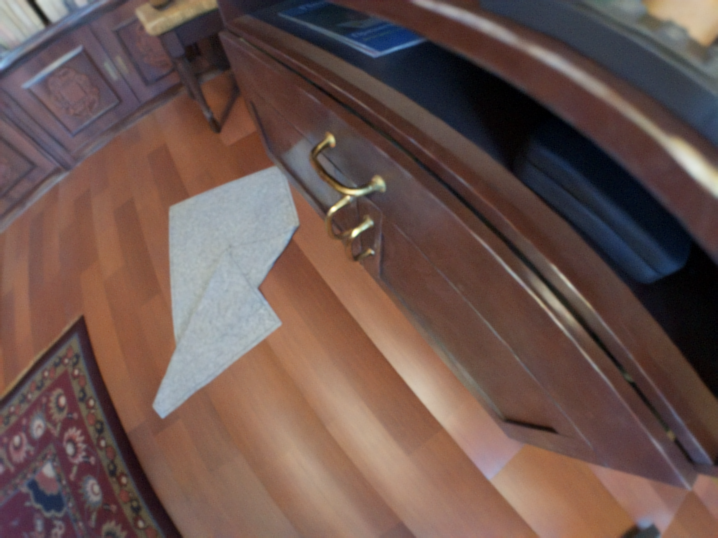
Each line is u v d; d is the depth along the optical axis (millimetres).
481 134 242
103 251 780
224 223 791
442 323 426
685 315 161
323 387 605
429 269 331
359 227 397
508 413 404
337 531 470
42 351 634
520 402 340
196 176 885
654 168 67
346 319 668
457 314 338
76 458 501
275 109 440
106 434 537
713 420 125
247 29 382
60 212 880
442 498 492
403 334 648
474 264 242
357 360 628
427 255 313
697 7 75
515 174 221
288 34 356
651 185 71
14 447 492
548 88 84
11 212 867
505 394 371
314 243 754
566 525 433
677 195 64
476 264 239
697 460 123
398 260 425
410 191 260
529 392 285
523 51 82
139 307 694
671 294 170
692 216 62
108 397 578
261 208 805
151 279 729
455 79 283
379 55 309
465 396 583
